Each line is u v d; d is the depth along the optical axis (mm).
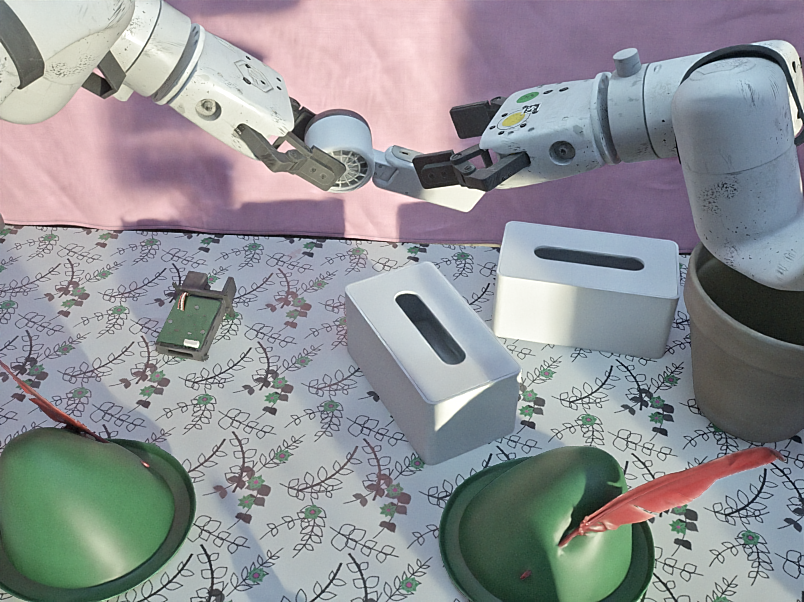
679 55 1228
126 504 986
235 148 756
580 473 938
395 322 1146
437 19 1219
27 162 1421
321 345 1277
